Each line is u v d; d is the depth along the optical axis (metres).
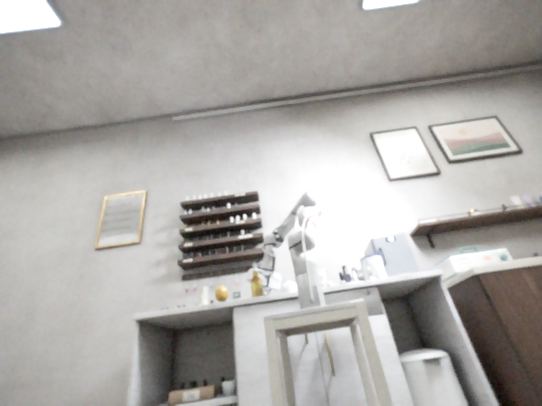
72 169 2.341
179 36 2.015
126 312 1.726
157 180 2.226
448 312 1.245
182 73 2.262
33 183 2.290
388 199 2.013
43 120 2.468
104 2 1.783
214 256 1.770
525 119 2.309
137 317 1.252
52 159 2.413
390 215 1.949
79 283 1.837
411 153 2.191
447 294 1.251
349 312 0.818
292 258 1.056
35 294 1.819
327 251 1.845
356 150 2.254
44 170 2.354
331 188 2.089
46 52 1.994
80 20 1.851
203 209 1.981
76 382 1.552
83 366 1.590
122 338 1.651
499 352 1.081
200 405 1.102
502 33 2.340
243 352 1.167
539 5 2.185
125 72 2.191
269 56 2.238
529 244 1.787
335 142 2.310
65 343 1.657
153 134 2.488
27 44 1.936
